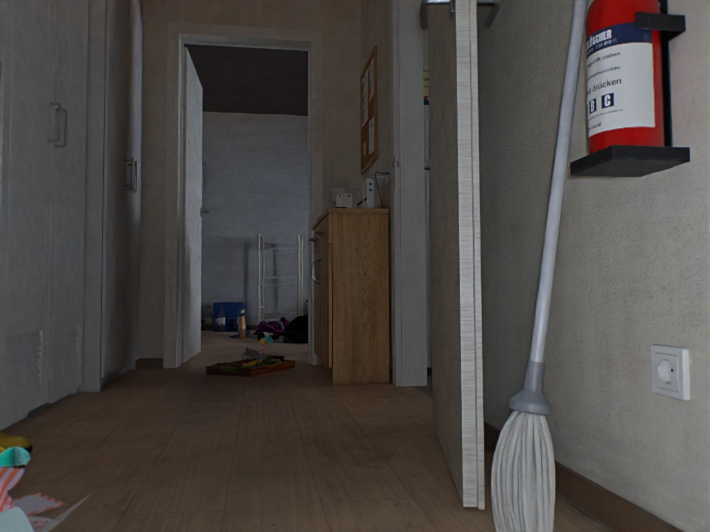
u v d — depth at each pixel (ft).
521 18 4.961
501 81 5.366
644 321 3.372
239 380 9.988
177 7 12.169
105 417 6.995
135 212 11.135
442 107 5.090
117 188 9.709
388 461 5.079
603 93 3.086
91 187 9.008
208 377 10.377
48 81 7.376
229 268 24.812
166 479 4.615
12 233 6.307
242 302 23.684
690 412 3.011
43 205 7.215
